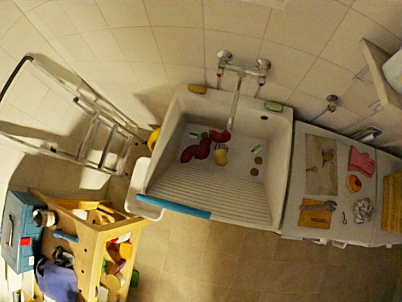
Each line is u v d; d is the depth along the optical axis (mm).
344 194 641
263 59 520
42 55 541
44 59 563
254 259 1304
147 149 1602
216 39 492
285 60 497
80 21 439
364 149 704
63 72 722
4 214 433
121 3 378
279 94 684
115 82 884
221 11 384
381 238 560
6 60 357
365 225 590
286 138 708
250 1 329
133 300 1170
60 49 602
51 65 622
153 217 1275
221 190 778
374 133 637
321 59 433
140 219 1190
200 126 1031
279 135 817
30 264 444
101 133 1265
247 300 1183
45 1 310
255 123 846
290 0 293
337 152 700
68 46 583
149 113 1247
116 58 666
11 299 358
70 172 979
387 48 273
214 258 1315
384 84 239
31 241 477
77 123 966
